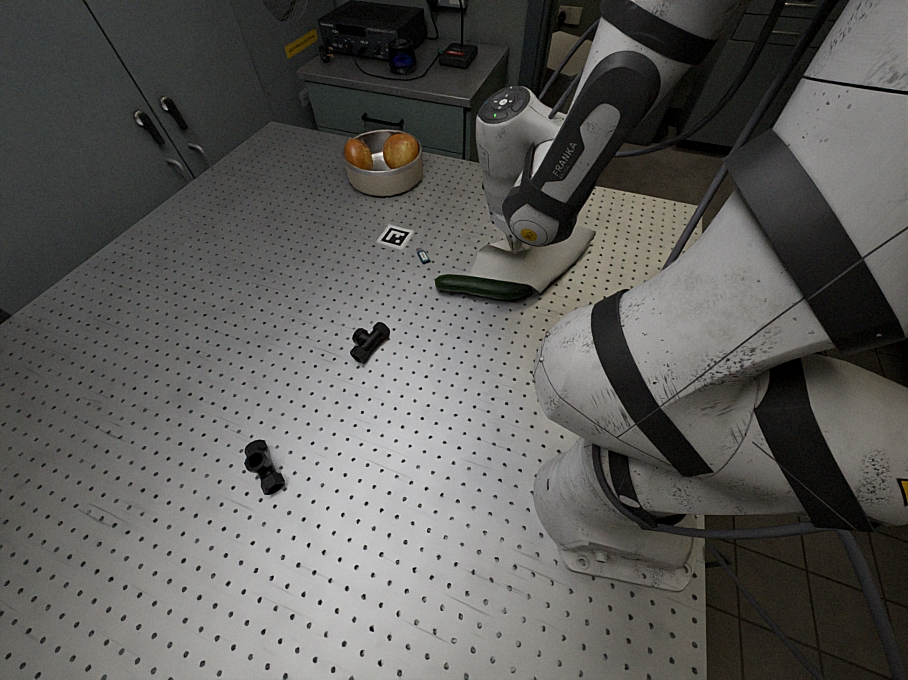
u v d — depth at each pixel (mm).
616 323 242
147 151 983
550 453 593
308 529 534
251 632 469
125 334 733
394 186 955
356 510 547
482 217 930
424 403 644
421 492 561
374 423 624
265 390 661
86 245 916
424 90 1184
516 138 494
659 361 222
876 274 154
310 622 474
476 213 939
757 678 1022
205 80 1072
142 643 464
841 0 1806
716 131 2370
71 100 817
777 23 1931
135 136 948
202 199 981
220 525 538
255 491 564
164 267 838
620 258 843
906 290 153
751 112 2239
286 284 806
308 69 1282
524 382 665
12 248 796
